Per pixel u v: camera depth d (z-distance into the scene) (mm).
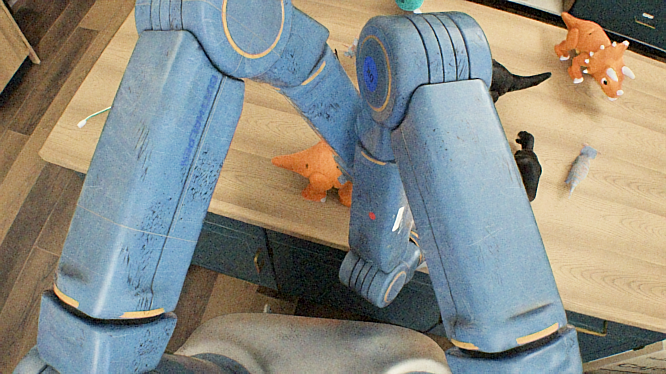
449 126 355
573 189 1050
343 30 1291
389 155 457
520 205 348
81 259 312
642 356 1323
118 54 1227
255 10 335
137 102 322
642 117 1206
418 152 366
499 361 311
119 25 2402
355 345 537
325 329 555
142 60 332
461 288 338
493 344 315
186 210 337
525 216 346
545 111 1194
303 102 456
